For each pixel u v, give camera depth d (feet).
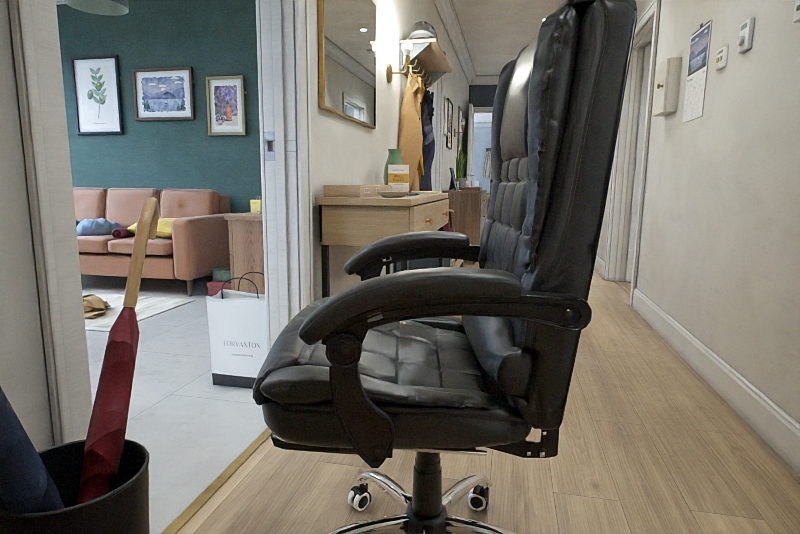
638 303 11.769
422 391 2.894
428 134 13.081
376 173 9.524
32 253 2.703
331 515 4.509
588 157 2.638
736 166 7.086
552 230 2.692
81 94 15.880
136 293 2.742
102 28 15.425
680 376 7.869
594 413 6.568
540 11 17.113
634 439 5.907
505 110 3.627
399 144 11.094
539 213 2.707
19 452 2.076
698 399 7.029
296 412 2.849
